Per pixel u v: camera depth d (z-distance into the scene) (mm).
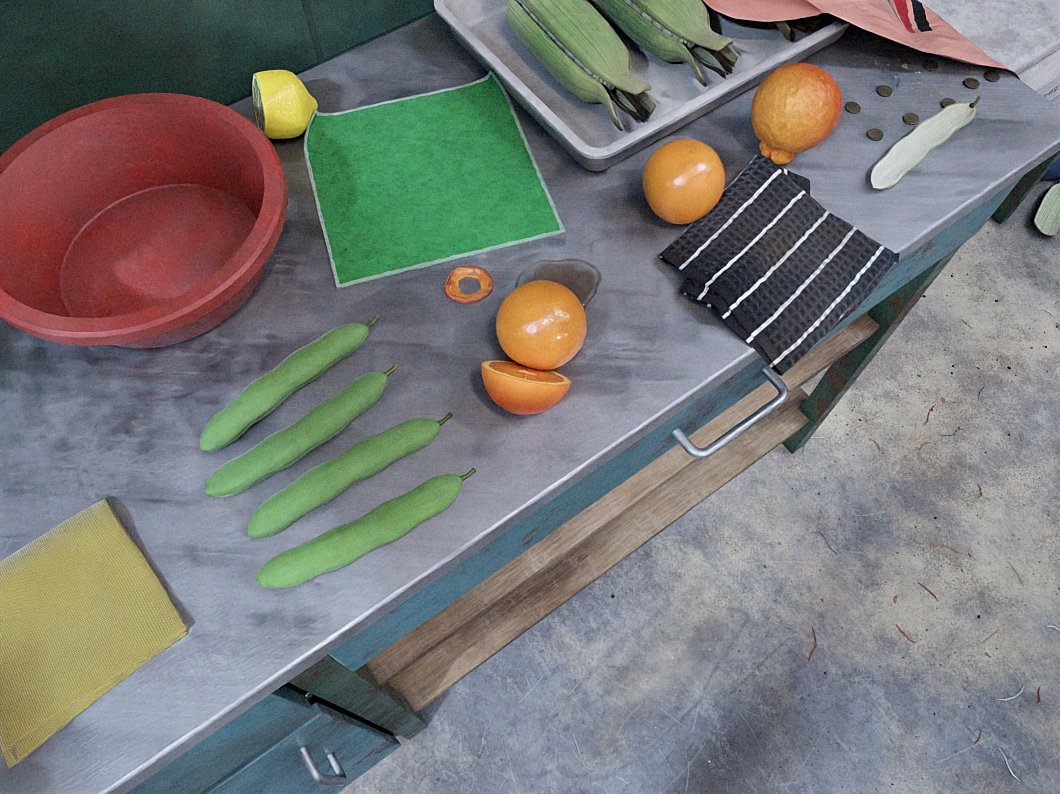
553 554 1007
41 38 743
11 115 778
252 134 698
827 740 1338
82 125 712
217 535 615
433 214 763
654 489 1057
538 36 803
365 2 924
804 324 702
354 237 750
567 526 1024
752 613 1436
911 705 1364
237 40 863
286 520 606
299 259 740
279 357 691
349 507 626
